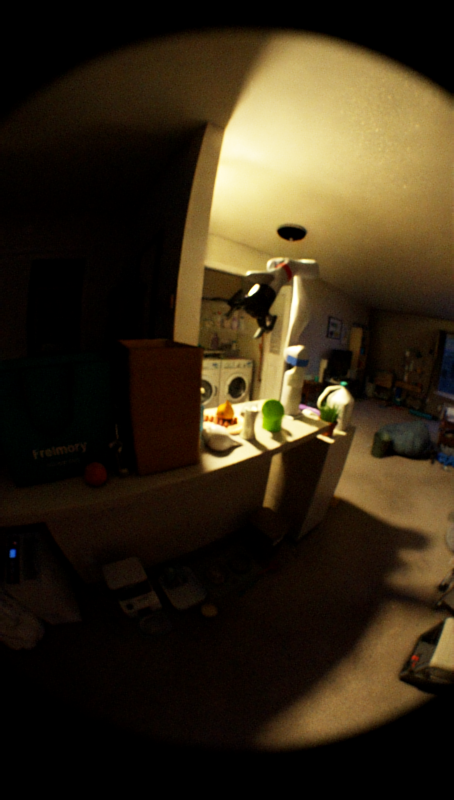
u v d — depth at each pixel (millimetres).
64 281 1680
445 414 2859
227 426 852
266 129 587
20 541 484
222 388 3300
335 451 1113
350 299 4503
